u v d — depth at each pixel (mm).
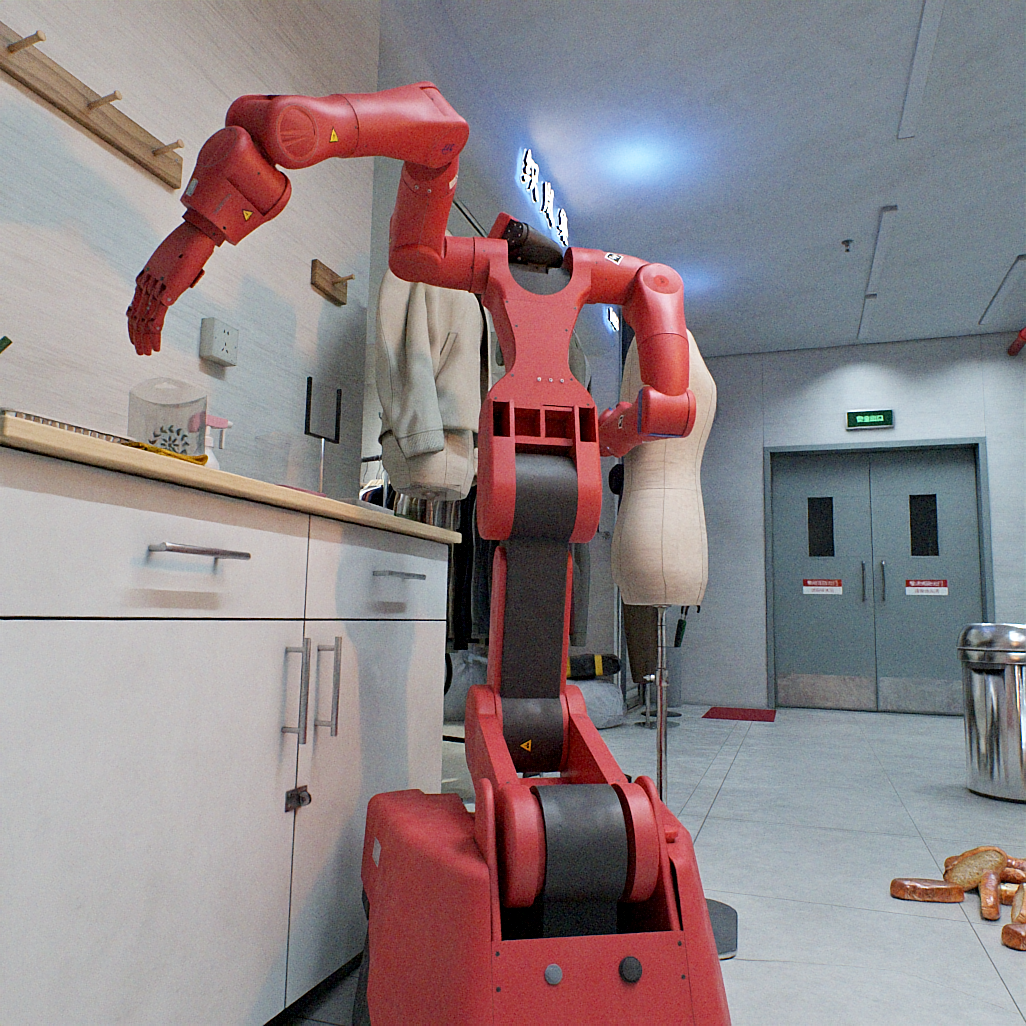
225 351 1822
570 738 1421
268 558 1292
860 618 6654
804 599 6811
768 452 6897
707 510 7012
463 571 3139
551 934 1076
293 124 1005
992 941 1837
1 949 850
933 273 5381
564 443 1442
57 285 1449
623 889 1082
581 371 2742
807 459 6938
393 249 1441
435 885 1107
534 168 4031
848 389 6756
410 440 2026
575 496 1395
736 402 7042
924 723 5863
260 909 1254
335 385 2318
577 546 3370
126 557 1019
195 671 1131
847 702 6609
